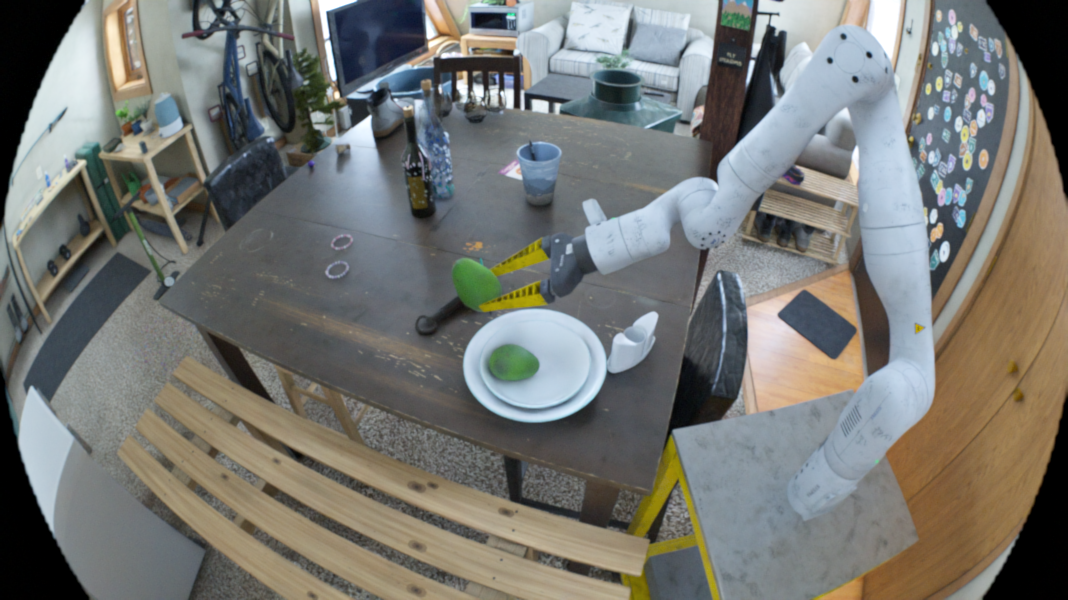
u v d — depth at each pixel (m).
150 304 2.386
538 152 1.339
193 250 2.764
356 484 1.682
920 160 1.686
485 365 0.896
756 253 2.651
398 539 0.965
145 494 1.507
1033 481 0.481
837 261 2.609
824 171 2.521
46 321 2.248
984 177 1.082
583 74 3.929
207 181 1.508
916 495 1.178
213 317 1.055
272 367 2.076
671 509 1.611
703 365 1.014
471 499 1.045
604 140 1.662
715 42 1.431
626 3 3.994
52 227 2.373
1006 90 0.800
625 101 2.487
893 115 0.441
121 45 2.388
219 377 1.271
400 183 1.468
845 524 0.641
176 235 2.623
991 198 1.018
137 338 2.178
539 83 3.498
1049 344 0.597
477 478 1.721
